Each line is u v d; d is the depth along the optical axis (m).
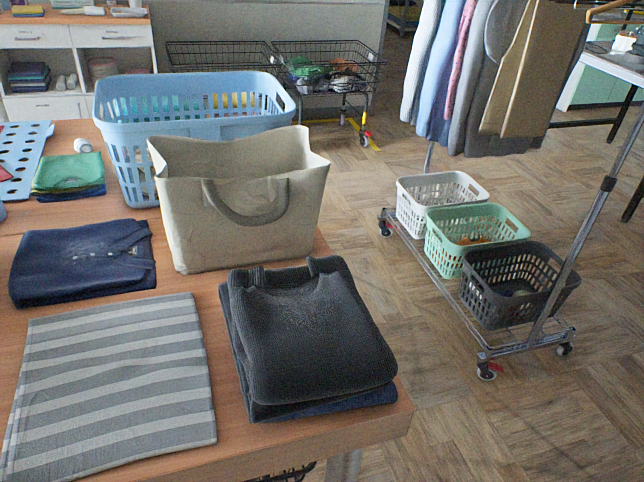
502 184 3.301
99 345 0.963
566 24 1.617
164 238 1.272
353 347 0.855
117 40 2.837
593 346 2.138
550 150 3.823
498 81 1.691
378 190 3.108
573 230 2.897
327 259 1.086
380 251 2.584
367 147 3.614
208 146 1.187
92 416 0.838
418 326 2.156
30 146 1.597
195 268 1.158
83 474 0.760
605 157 3.793
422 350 2.044
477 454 1.680
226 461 0.811
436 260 2.182
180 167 1.207
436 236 2.135
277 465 0.873
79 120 1.816
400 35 6.422
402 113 2.143
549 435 1.761
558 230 2.884
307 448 0.871
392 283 2.380
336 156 3.455
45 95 2.908
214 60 3.440
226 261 1.178
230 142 1.198
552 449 1.717
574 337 1.987
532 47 1.620
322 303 0.962
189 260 1.138
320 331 0.879
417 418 1.777
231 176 1.267
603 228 2.941
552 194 3.240
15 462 0.764
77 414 0.839
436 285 2.166
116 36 2.823
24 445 0.788
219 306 1.086
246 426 0.854
